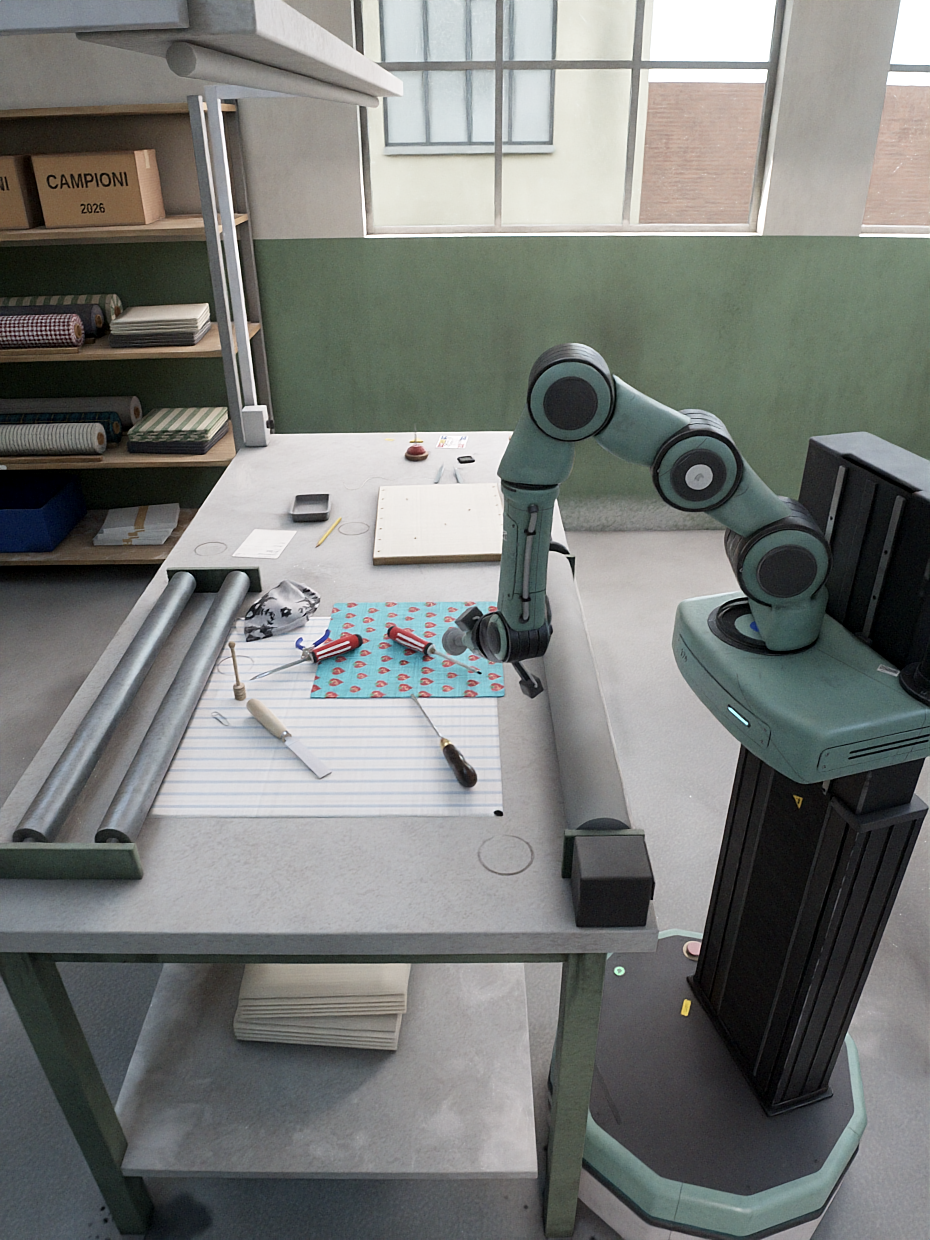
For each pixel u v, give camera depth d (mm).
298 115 3229
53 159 2935
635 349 3672
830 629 1073
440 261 3495
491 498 2153
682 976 1679
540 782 1265
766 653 1024
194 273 3515
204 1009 1659
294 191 3363
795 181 3339
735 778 1405
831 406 3792
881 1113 1679
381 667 1529
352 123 3243
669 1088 1481
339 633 1631
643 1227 1400
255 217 3410
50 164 2942
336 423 3835
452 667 1527
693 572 3717
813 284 3534
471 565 1877
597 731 1227
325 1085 1525
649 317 3605
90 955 1130
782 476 3958
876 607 1027
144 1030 1619
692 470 933
